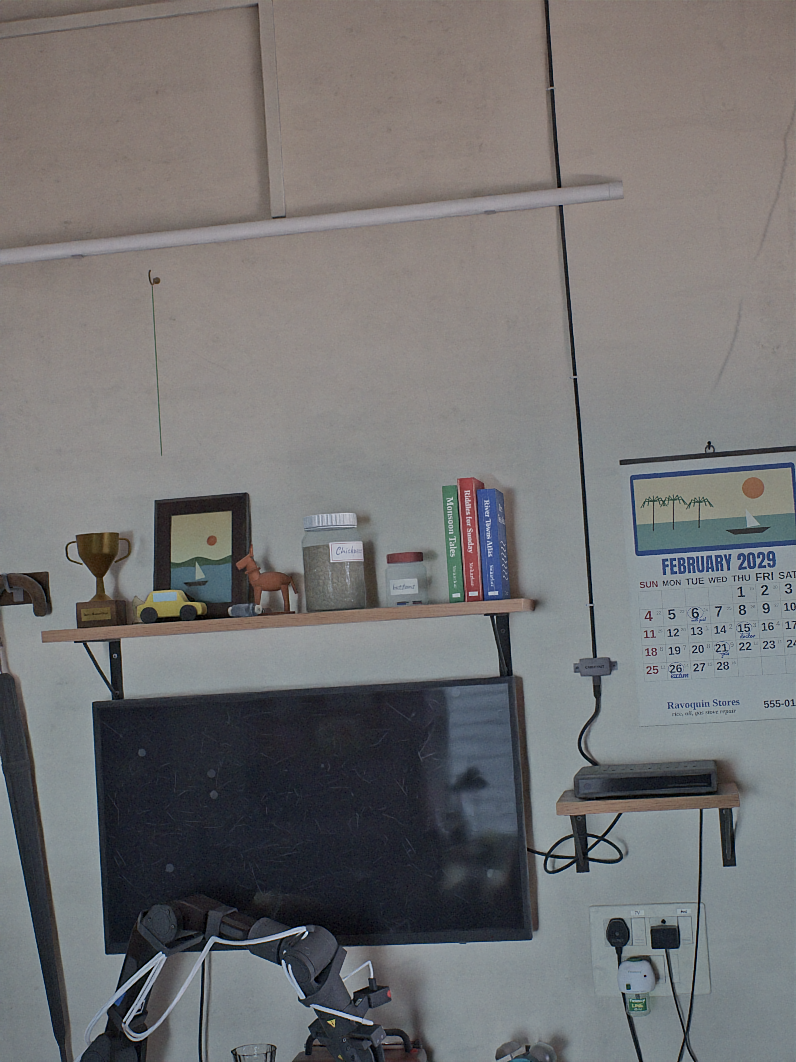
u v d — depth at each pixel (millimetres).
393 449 2825
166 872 2772
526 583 2774
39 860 2851
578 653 2754
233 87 2908
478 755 2693
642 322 2764
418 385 2823
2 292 2961
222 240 2884
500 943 2750
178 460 2889
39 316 2947
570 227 2793
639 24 2791
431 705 2711
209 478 2878
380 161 2855
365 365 2841
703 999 2690
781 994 2670
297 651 2835
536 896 2744
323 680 2825
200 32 2923
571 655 2755
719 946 2690
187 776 2774
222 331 2888
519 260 2805
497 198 2787
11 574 2882
